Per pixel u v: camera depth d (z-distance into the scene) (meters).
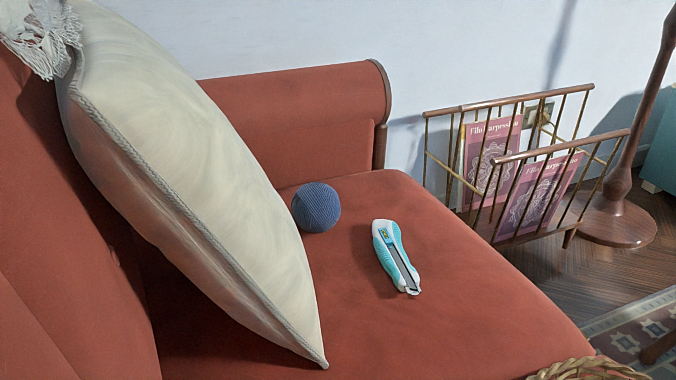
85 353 0.353
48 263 0.324
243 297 0.507
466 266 0.755
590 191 1.742
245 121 0.889
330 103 0.947
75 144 0.410
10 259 0.292
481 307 0.685
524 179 1.217
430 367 0.607
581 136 1.743
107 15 0.577
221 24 1.044
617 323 1.256
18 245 0.299
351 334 0.634
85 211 0.422
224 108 0.871
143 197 0.409
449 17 1.274
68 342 0.337
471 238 0.828
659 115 1.881
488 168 1.450
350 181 0.958
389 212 0.864
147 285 0.704
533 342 0.656
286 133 0.938
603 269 1.437
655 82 1.389
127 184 0.399
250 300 0.512
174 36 1.017
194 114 0.429
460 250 0.789
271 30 1.095
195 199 0.428
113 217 0.557
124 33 0.523
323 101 0.942
